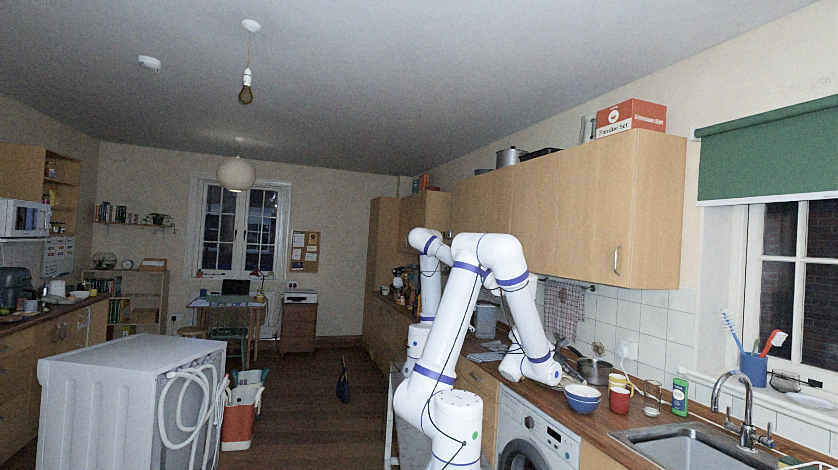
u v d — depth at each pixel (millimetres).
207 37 1962
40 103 3279
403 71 2213
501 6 1557
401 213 5150
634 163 1738
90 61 2349
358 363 4948
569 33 1720
